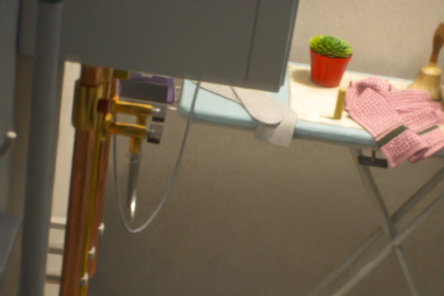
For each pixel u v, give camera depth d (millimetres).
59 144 1793
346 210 2715
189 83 2321
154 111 1643
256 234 2752
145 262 2796
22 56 1301
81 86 1316
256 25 1229
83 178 1374
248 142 2644
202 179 2690
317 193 2698
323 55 2388
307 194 2700
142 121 1650
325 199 2704
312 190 2695
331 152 2649
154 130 1585
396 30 2514
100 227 1733
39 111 1136
